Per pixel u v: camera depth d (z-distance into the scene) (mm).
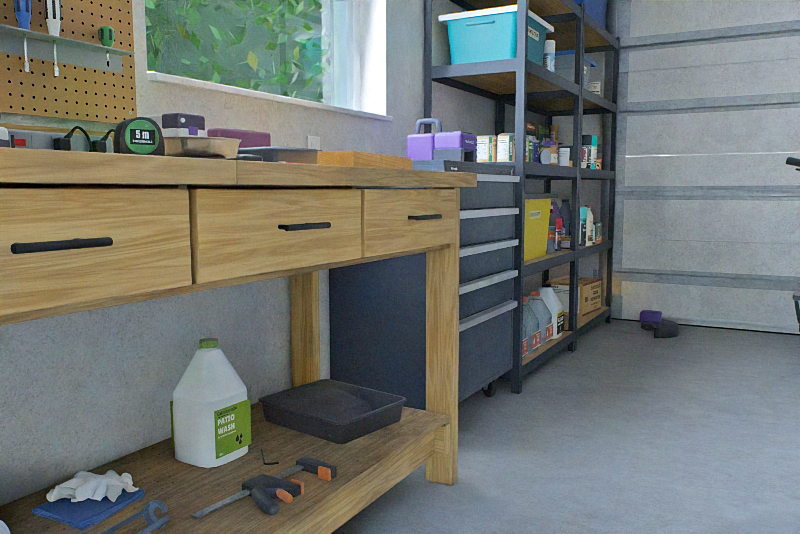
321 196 1362
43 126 1481
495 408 2760
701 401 2848
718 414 2682
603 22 4135
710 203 4287
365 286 2411
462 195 2358
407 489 2013
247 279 1217
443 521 1818
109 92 1616
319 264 1372
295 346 2269
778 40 4028
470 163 2404
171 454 1712
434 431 1978
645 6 4361
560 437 2435
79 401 1617
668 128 4363
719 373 3282
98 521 1348
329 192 1385
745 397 2902
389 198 1598
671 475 2109
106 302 963
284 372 2290
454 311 1983
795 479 2079
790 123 4039
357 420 1799
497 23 2918
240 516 1385
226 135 1654
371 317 2411
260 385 2186
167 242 1026
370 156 1600
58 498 1395
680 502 1927
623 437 2434
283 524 1352
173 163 992
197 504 1438
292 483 1480
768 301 4183
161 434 1840
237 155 1370
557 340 3503
